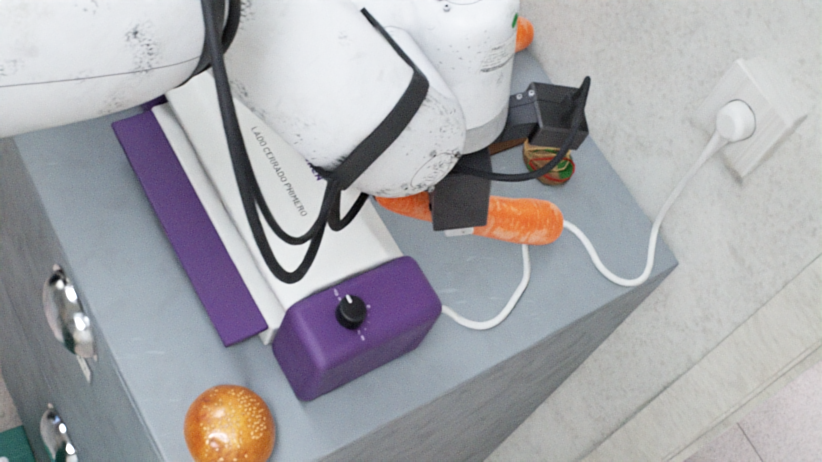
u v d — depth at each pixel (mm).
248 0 479
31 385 1301
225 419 838
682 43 1073
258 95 524
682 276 1178
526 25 1214
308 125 532
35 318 1133
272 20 498
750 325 1099
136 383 878
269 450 858
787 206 1024
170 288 936
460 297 1035
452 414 1098
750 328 1100
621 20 1135
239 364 920
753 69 976
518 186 1135
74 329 920
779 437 1997
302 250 898
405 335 906
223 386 868
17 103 360
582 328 1125
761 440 1979
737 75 976
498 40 637
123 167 985
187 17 377
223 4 391
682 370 1224
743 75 970
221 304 899
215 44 373
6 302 1266
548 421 1484
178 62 391
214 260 920
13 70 346
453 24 622
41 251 999
